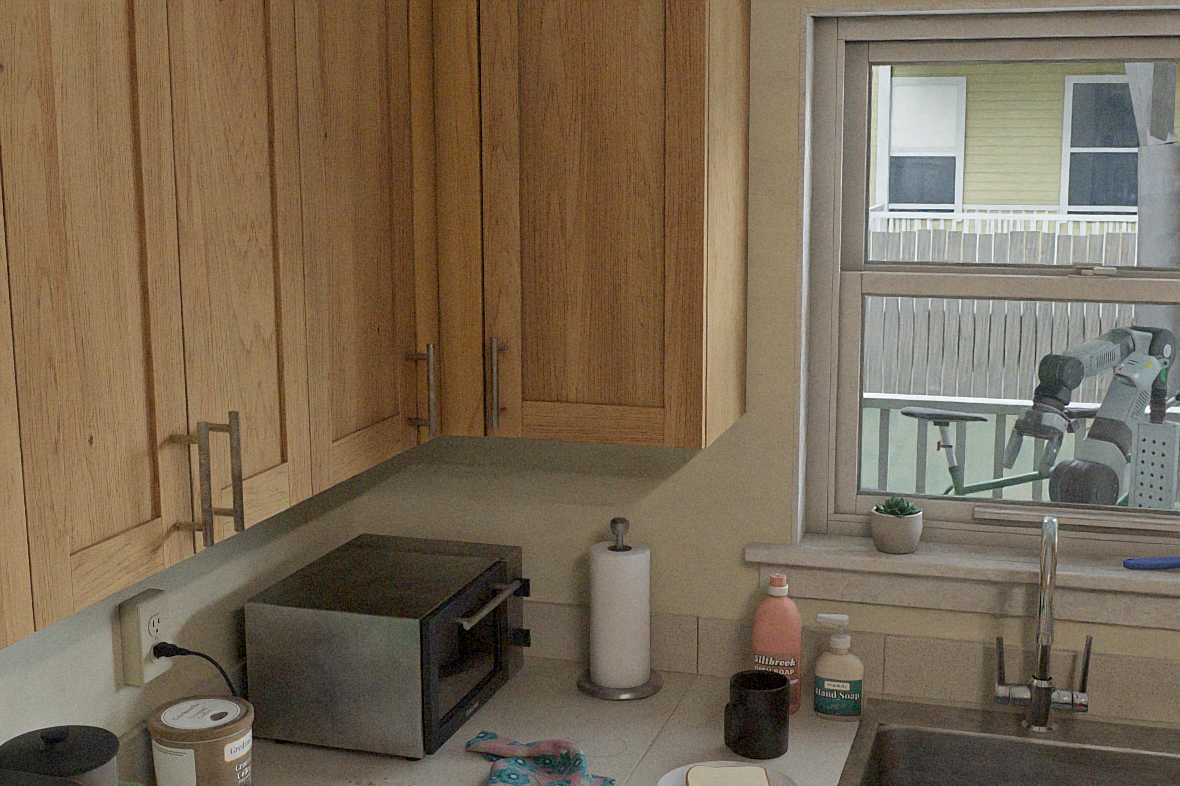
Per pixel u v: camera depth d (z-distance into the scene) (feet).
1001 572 7.647
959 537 8.079
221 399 5.574
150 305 5.068
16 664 6.012
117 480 4.971
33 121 4.441
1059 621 7.744
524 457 8.506
